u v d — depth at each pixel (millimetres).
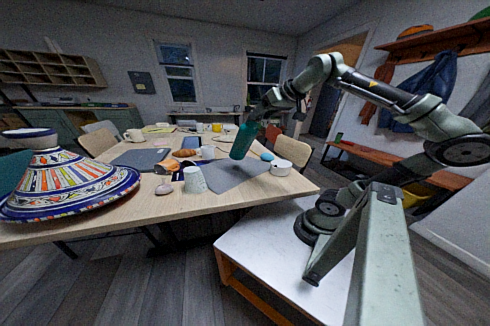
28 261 879
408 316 78
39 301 714
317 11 2009
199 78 2795
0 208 361
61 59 2007
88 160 425
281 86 367
